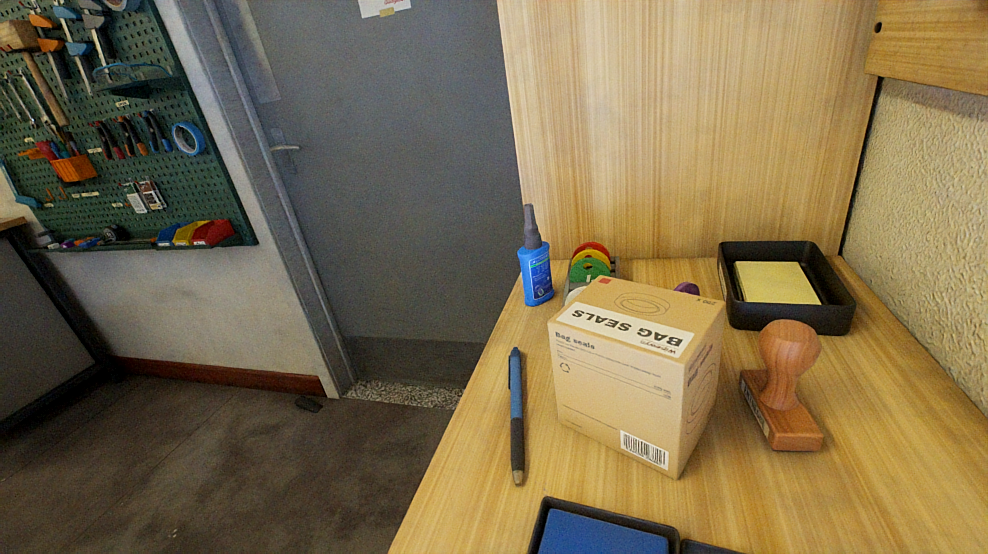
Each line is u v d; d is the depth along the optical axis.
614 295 0.288
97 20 1.221
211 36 1.256
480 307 1.492
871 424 0.271
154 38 1.225
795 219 0.449
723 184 0.454
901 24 0.312
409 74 1.181
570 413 0.300
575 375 0.279
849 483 0.241
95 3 1.198
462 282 1.465
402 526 0.263
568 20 0.426
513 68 0.463
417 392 1.752
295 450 1.585
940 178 0.308
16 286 1.876
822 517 0.227
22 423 2.038
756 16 0.381
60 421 2.000
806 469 0.252
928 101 0.321
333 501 1.362
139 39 1.242
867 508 0.228
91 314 2.124
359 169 1.376
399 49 1.157
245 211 1.468
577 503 0.241
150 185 1.507
